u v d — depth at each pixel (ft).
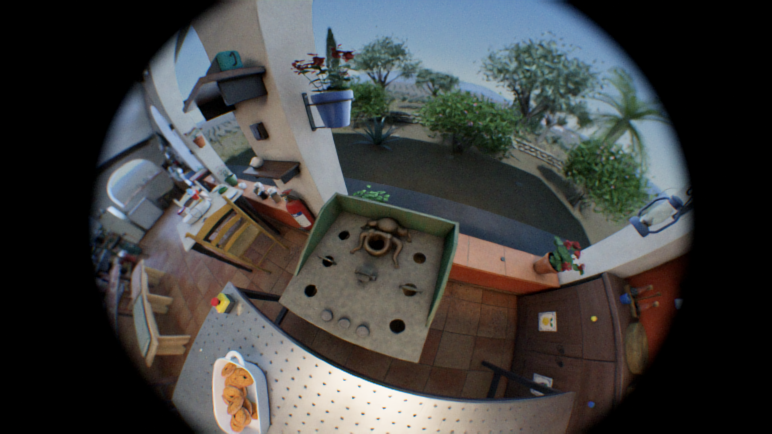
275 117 1.023
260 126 1.096
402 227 1.851
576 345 0.915
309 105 1.144
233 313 1.048
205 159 2.831
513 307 3.134
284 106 0.923
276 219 4.693
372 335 1.055
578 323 1.132
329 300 1.241
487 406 0.554
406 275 1.450
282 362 0.840
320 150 1.729
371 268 1.489
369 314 1.182
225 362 0.578
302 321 2.894
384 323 1.133
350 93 0.998
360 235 1.624
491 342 2.574
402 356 0.932
